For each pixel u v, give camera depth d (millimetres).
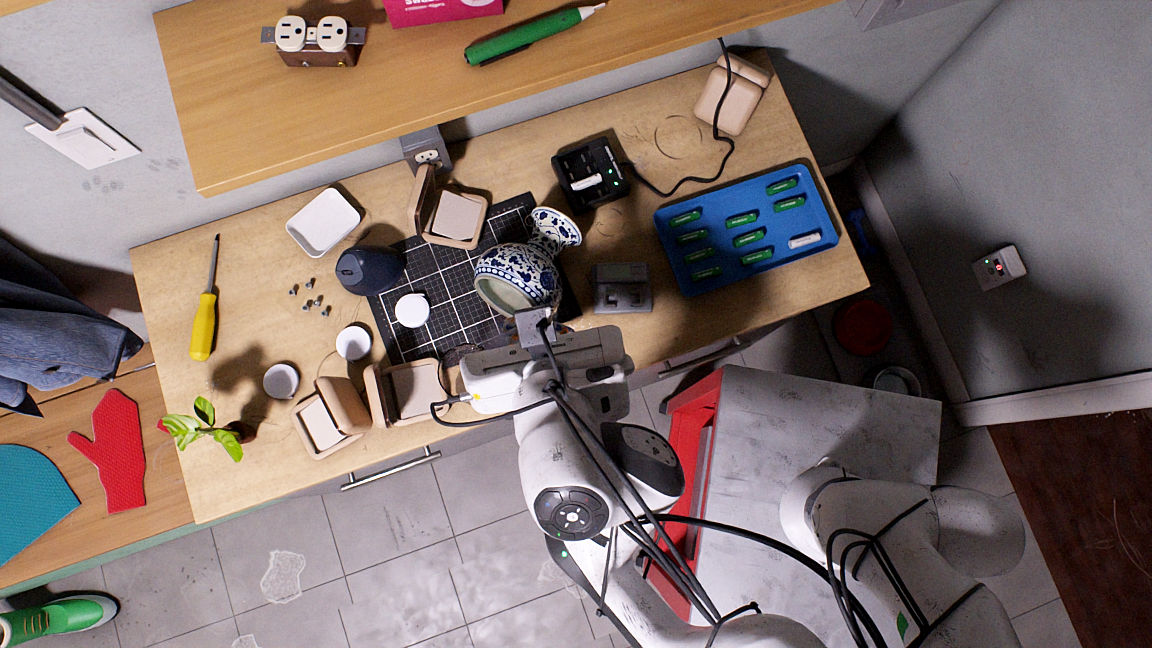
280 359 1088
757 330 1479
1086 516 1970
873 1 995
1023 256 1561
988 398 1842
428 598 1875
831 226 1138
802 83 1430
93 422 1482
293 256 1120
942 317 1941
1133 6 1121
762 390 1234
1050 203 1434
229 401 1073
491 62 685
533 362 823
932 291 1946
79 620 1762
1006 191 1545
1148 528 1968
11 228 948
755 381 1237
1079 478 1990
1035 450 2002
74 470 1467
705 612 618
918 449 1223
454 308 1108
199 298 1102
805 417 1228
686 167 1170
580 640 1867
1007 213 1565
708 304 1126
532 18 702
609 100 1189
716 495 1197
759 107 1195
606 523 673
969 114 1575
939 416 1235
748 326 1121
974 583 745
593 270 1119
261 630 1845
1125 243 1290
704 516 1193
